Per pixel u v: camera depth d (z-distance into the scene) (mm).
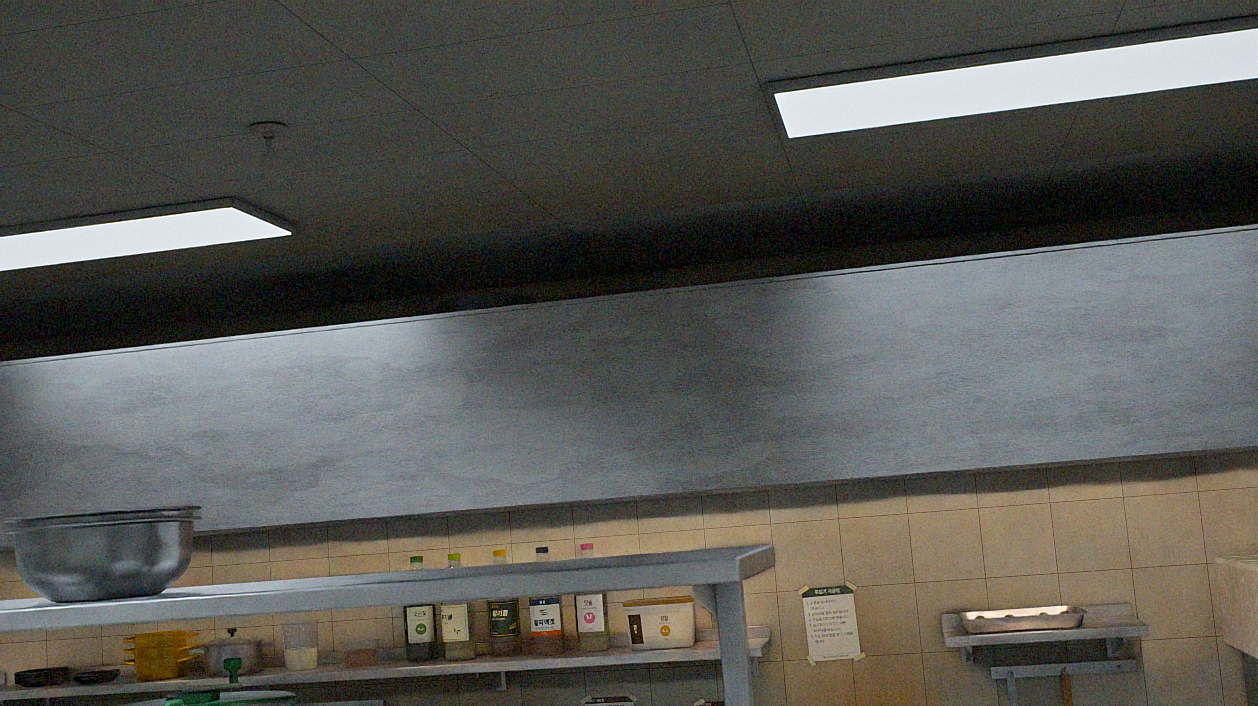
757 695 4175
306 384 3648
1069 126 3013
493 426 3535
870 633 4126
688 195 3384
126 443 3737
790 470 3374
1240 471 3963
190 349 3725
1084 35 2407
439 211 3348
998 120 2918
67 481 3761
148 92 2323
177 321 4642
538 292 4431
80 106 2367
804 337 3398
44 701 4628
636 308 3489
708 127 2799
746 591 4211
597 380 3492
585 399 3494
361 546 4470
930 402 3323
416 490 3560
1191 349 3216
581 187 3219
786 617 4179
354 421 3612
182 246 3386
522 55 2284
